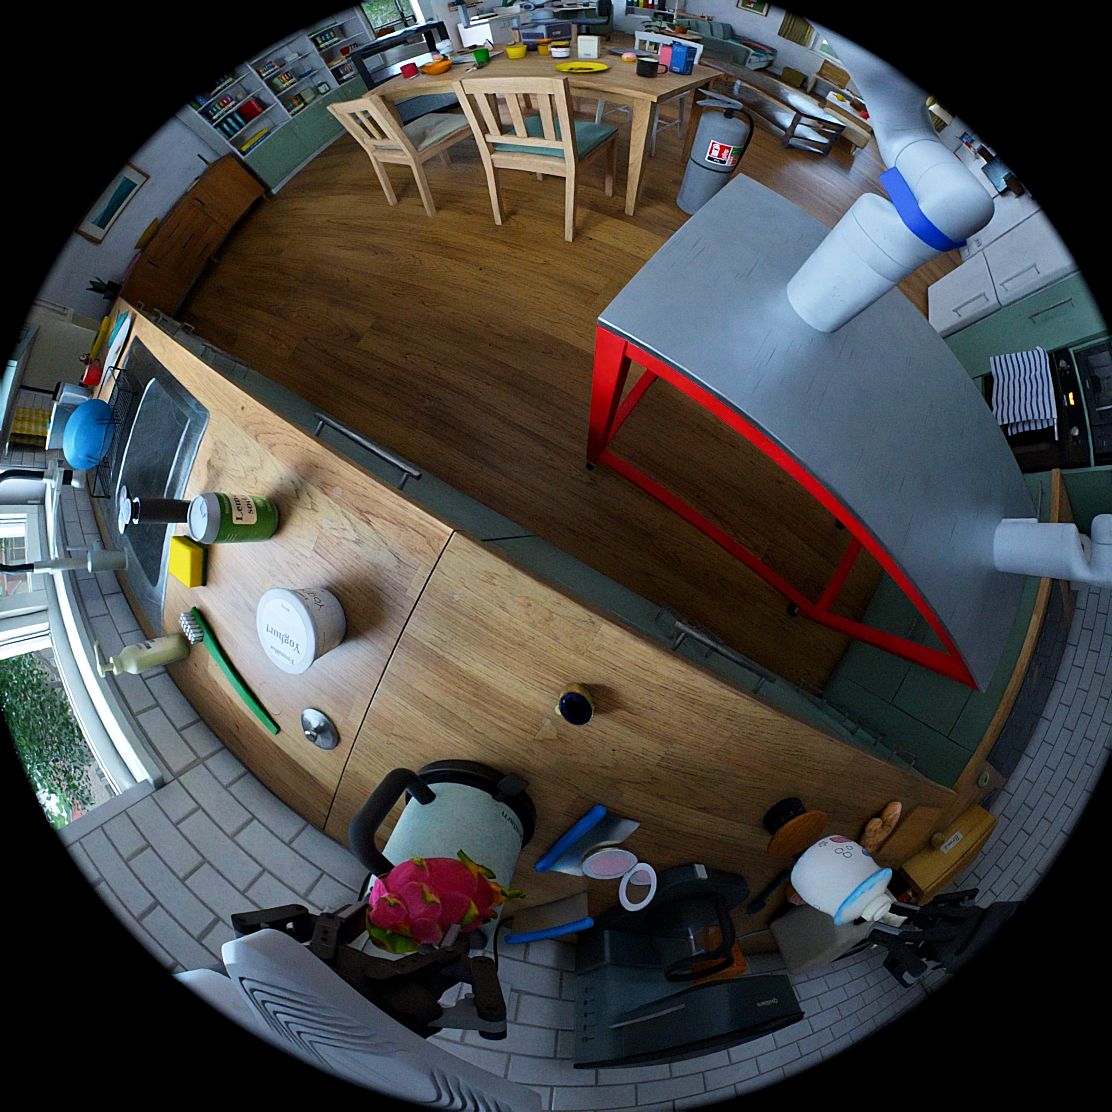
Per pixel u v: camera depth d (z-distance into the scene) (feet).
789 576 4.113
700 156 2.674
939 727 1.869
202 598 1.315
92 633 0.871
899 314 1.063
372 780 1.302
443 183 4.046
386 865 0.661
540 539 3.672
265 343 4.288
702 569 4.159
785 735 1.217
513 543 2.246
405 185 4.067
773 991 0.389
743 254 1.100
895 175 0.271
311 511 1.260
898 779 1.198
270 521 1.196
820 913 0.970
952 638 1.133
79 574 0.947
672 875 1.195
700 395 1.250
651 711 1.234
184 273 3.375
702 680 1.222
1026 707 1.090
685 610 4.187
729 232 1.096
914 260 0.483
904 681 2.648
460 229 4.086
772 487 4.081
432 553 1.243
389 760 1.291
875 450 1.113
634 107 1.842
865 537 1.232
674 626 1.577
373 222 4.126
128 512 0.763
